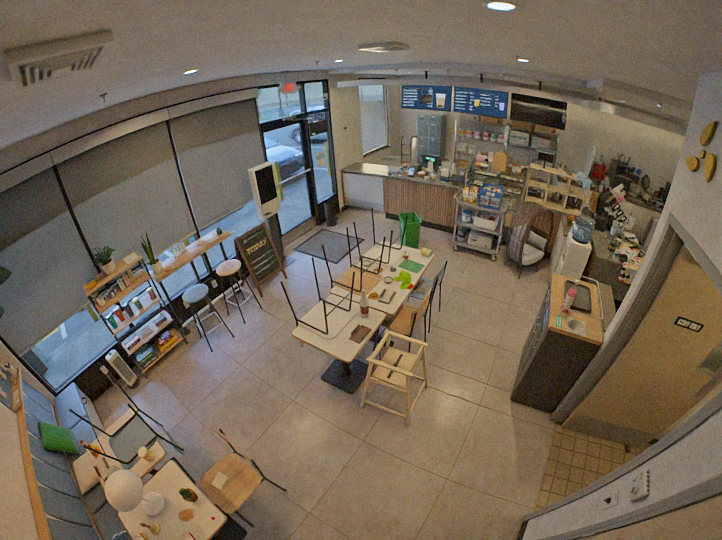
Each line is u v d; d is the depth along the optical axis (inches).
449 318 137.76
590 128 185.79
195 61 55.06
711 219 25.61
